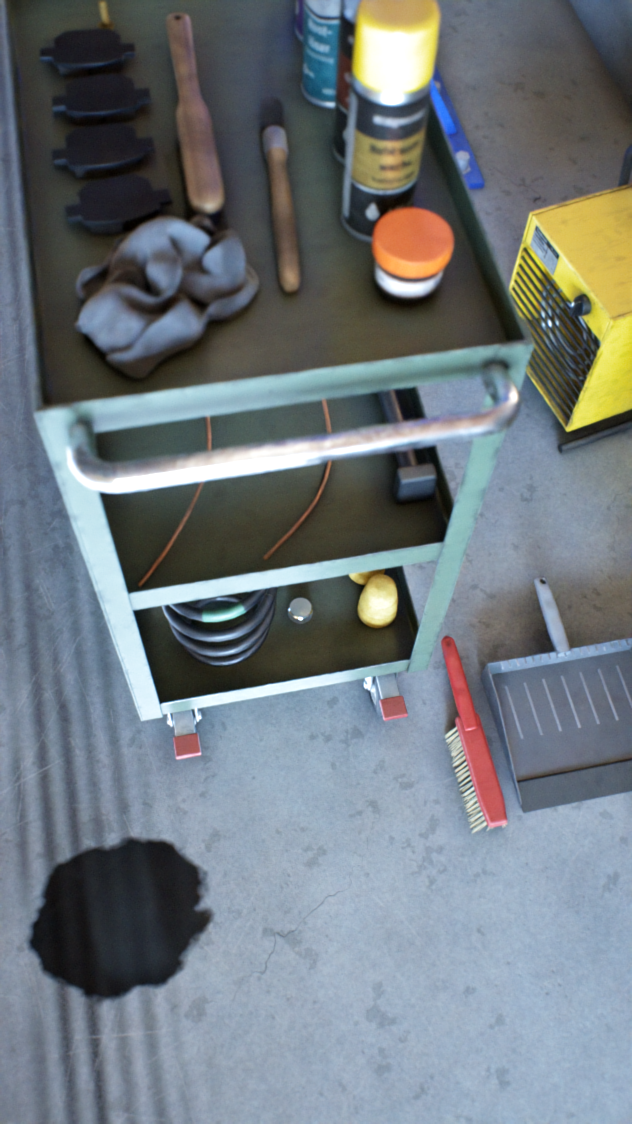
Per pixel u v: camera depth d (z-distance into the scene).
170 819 1.410
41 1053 1.261
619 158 2.121
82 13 1.059
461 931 1.348
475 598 1.596
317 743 1.471
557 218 1.582
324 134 0.977
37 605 1.566
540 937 1.348
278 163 0.927
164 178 0.939
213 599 1.421
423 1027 1.289
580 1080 1.265
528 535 1.657
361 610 1.411
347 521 1.133
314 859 1.389
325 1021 1.289
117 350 0.804
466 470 0.956
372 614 1.386
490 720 1.497
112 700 1.494
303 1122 1.233
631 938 1.351
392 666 1.366
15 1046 1.264
